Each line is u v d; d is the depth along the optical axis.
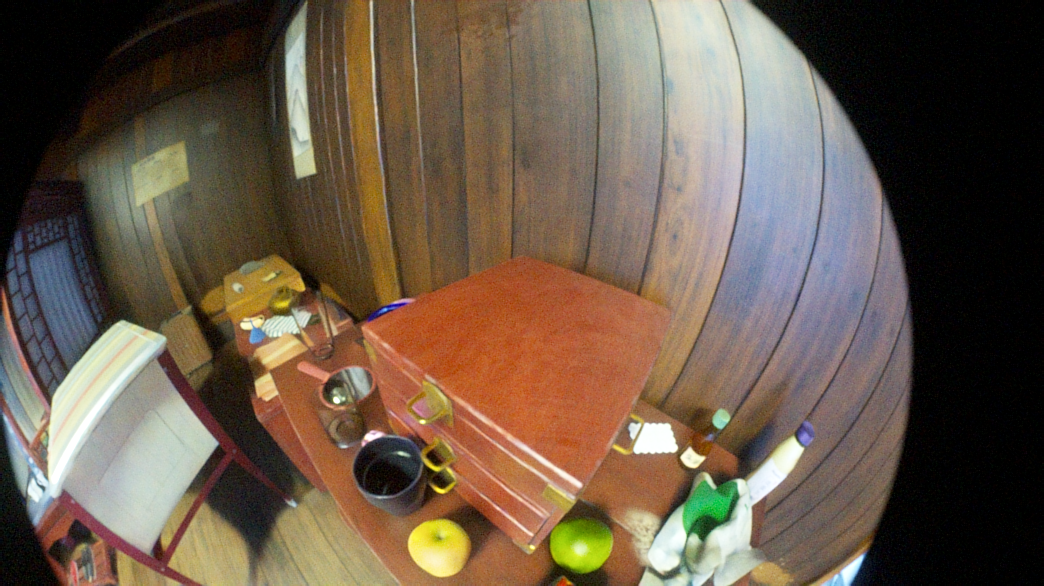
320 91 0.771
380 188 0.778
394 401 0.351
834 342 0.135
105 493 0.226
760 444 0.295
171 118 0.825
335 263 1.433
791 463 0.163
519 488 0.218
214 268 1.806
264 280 1.511
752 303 0.259
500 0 0.232
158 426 0.447
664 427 0.404
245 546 0.829
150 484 0.387
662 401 0.459
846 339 0.109
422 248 0.810
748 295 0.261
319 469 0.391
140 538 0.293
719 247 0.273
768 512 0.276
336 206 1.116
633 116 0.265
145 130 0.685
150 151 0.845
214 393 1.610
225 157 1.419
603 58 0.228
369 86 0.565
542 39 0.262
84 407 0.243
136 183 0.886
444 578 0.268
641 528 0.283
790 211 0.148
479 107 0.438
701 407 0.392
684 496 0.302
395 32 0.411
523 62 0.317
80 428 0.196
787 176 0.125
